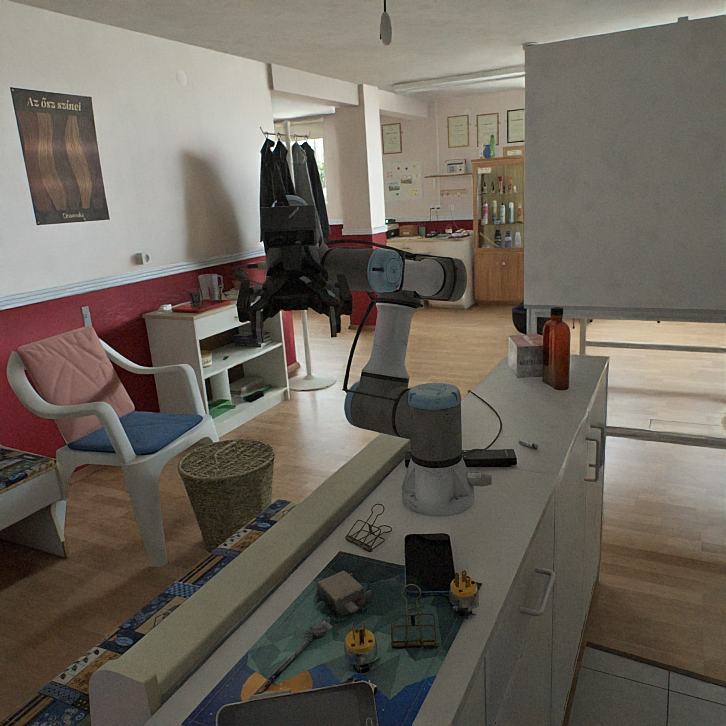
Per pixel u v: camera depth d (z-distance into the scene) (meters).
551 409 1.511
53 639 2.011
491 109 6.623
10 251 2.780
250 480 2.299
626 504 2.597
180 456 3.380
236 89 4.072
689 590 2.045
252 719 0.619
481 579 0.885
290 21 3.314
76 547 2.545
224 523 2.328
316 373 4.751
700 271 2.476
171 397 3.545
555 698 1.359
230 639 0.798
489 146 6.522
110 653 1.279
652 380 4.099
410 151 7.138
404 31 3.692
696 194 2.411
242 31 3.453
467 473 1.088
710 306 2.491
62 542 2.455
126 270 3.366
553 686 1.313
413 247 6.811
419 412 1.040
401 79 5.358
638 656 1.779
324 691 0.636
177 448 2.469
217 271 4.023
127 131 3.311
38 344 2.499
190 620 0.807
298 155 4.187
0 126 2.703
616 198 2.539
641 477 2.817
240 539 1.673
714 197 2.385
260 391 3.997
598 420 1.770
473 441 1.355
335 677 0.724
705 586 2.059
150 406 3.585
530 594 1.016
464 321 6.184
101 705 0.733
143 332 3.501
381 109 5.908
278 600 0.868
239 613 0.833
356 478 1.171
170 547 2.499
